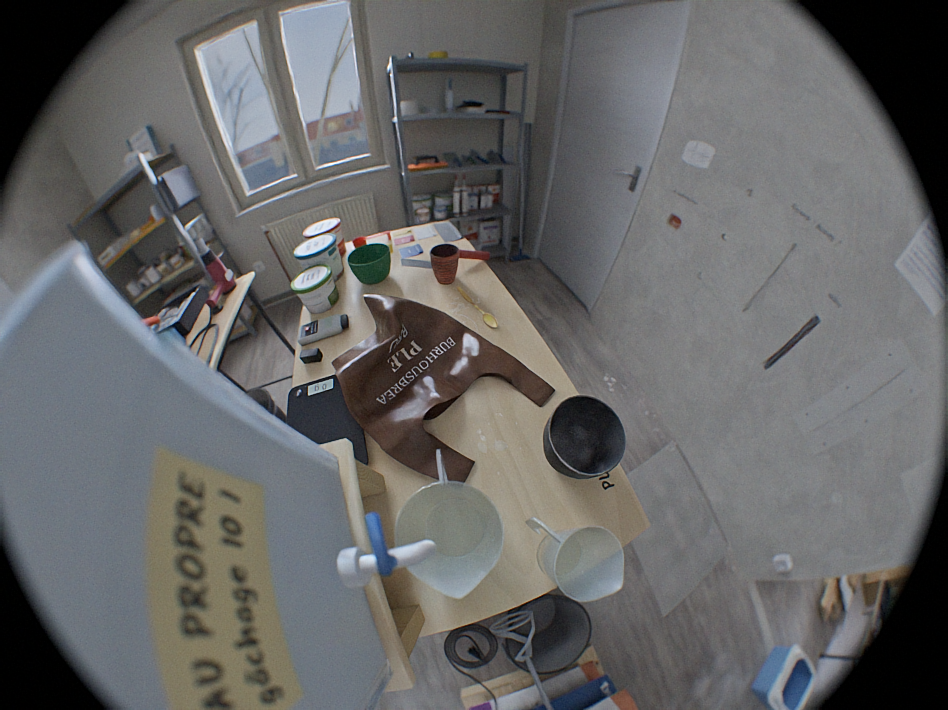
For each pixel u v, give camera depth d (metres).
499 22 0.689
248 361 1.505
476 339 0.536
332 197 1.435
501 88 1.103
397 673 0.113
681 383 1.042
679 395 1.067
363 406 0.438
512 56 0.911
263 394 1.130
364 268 0.611
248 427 0.112
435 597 0.269
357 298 0.651
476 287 0.665
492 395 0.469
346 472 0.228
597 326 1.627
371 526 0.152
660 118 0.602
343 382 0.398
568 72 0.862
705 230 0.681
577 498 0.351
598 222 1.331
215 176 0.901
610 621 0.636
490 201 1.686
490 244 2.072
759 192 0.388
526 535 0.322
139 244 0.826
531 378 0.485
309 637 0.073
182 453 0.060
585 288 1.692
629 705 0.216
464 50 0.844
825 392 0.315
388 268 0.667
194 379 0.079
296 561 0.103
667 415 1.172
